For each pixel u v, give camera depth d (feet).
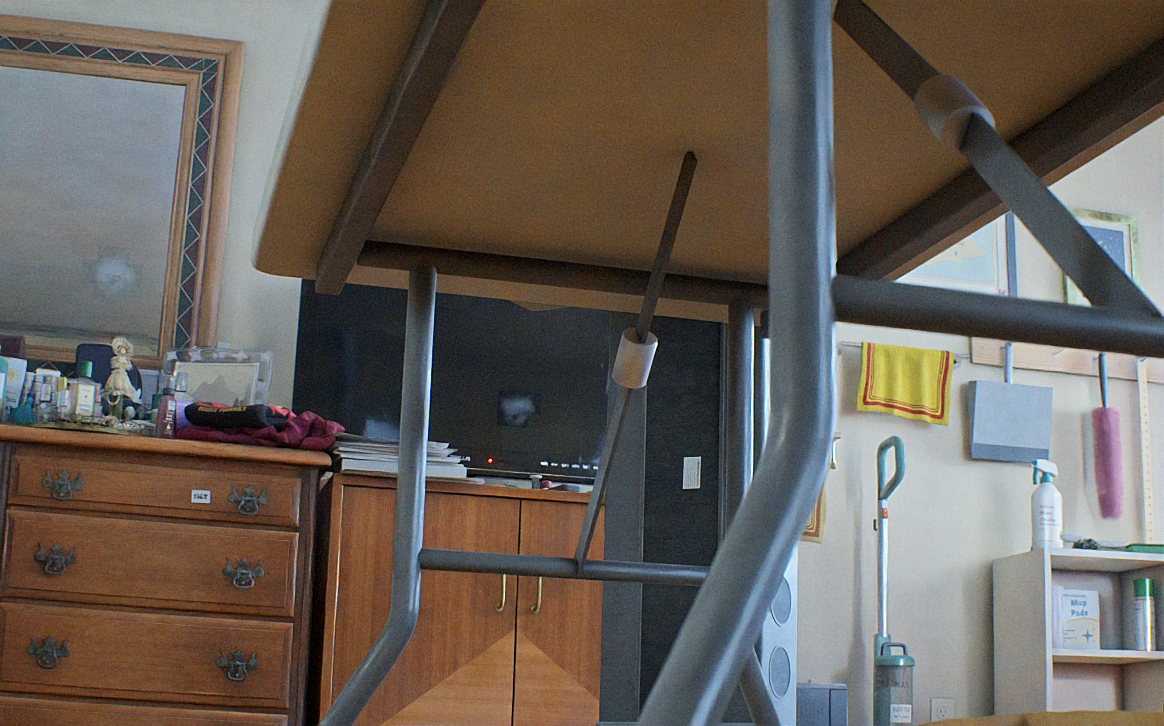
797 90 2.042
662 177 4.365
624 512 7.332
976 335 2.068
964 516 14.605
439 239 4.937
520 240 4.926
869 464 14.460
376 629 11.210
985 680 14.306
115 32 13.327
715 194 4.480
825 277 1.993
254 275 13.333
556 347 13.100
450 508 11.543
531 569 4.790
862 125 3.963
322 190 4.536
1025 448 14.760
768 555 1.831
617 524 7.336
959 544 14.530
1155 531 15.132
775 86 2.065
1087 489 15.023
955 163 4.184
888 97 3.790
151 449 10.995
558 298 5.522
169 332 12.927
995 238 15.272
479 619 11.421
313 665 11.559
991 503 14.710
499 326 13.010
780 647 7.021
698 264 5.105
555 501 11.792
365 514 11.368
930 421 14.472
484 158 4.266
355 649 11.140
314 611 11.779
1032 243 15.455
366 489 11.410
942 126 2.698
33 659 10.531
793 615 7.175
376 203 4.338
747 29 3.467
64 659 10.587
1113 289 2.232
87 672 10.609
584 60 3.651
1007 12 3.329
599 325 13.242
